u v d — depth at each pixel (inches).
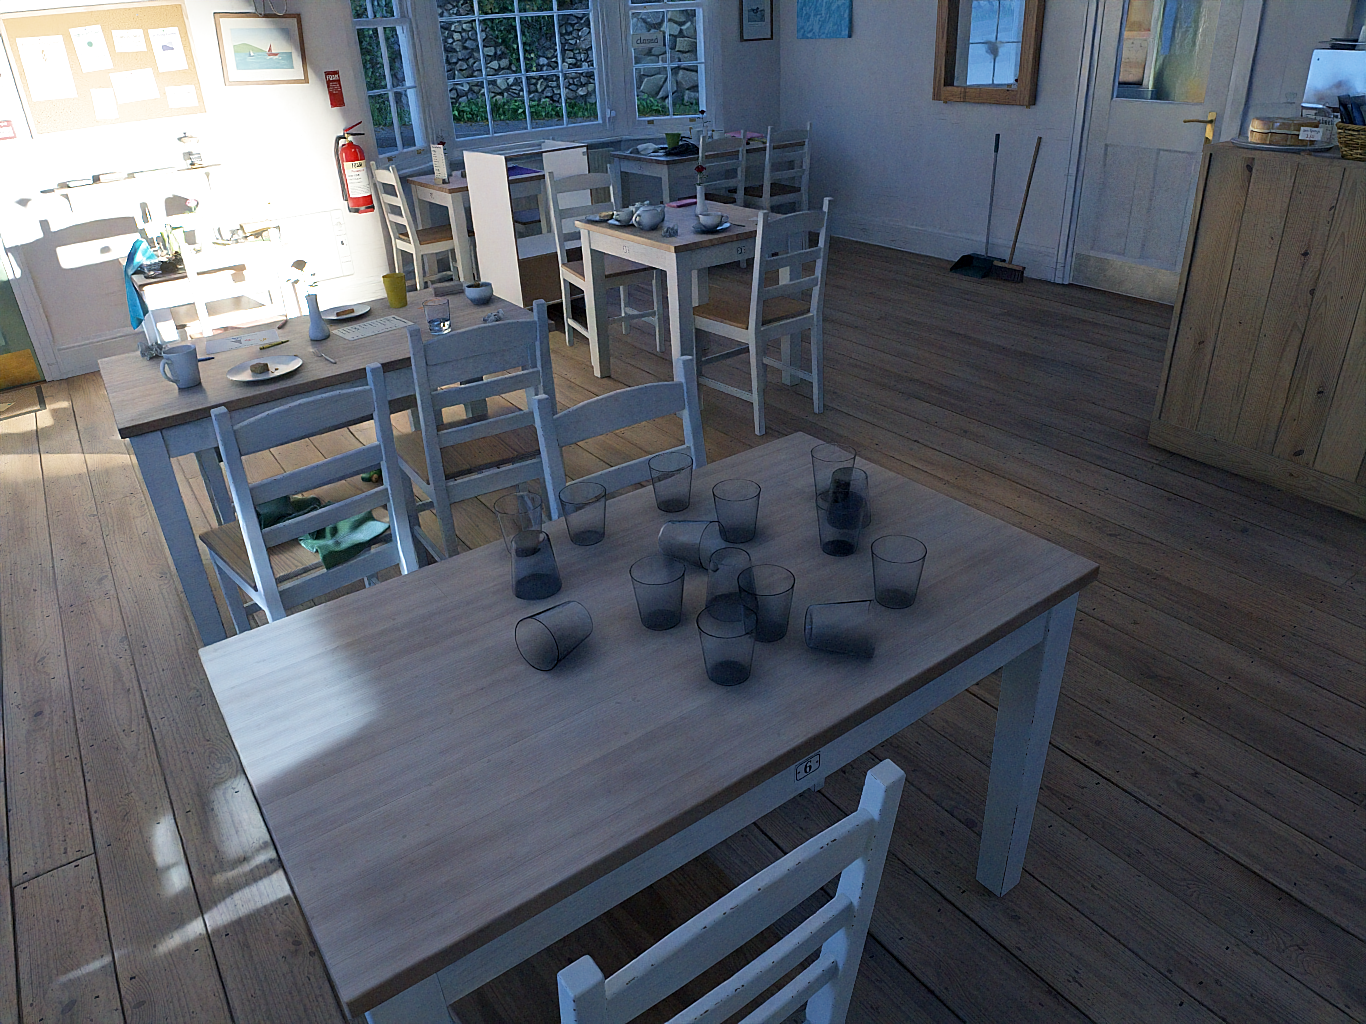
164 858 75.99
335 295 223.02
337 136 210.28
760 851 74.24
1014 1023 59.91
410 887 36.88
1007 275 221.92
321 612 55.15
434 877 37.29
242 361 100.38
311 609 55.50
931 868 71.76
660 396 74.55
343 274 220.24
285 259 150.77
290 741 45.01
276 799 41.53
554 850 38.29
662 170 231.57
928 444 141.55
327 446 153.04
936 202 242.59
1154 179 192.93
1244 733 82.59
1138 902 67.55
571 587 56.27
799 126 275.20
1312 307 112.71
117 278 194.83
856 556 57.76
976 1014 60.70
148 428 85.96
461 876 37.28
